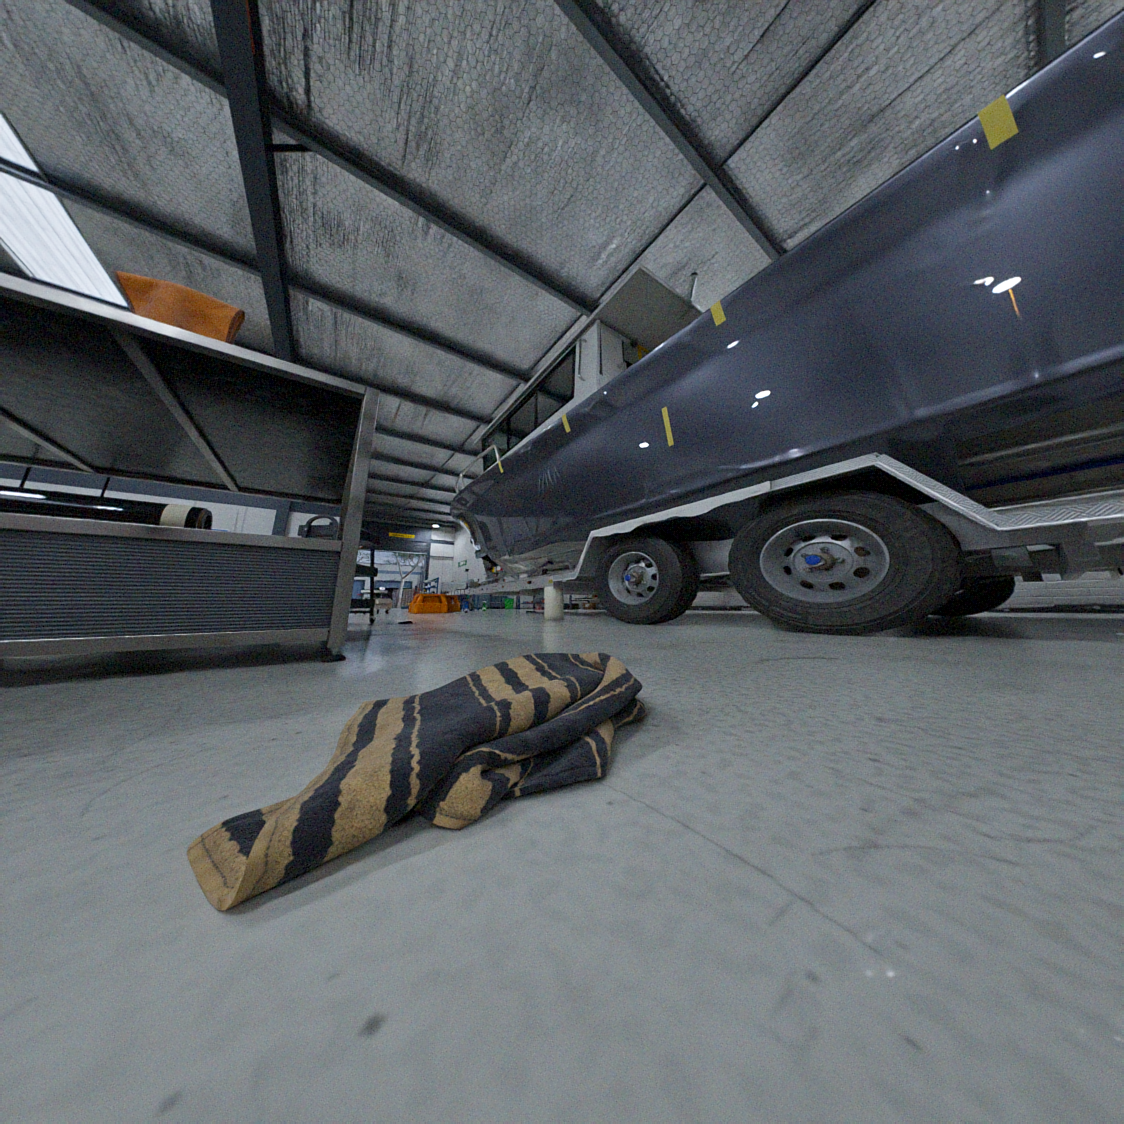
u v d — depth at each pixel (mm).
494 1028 87
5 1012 92
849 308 1139
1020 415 889
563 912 120
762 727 296
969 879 132
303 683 485
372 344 5050
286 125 2656
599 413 2110
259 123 2442
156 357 710
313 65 2411
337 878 136
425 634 1311
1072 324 806
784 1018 89
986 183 902
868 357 1101
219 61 2410
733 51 2343
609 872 137
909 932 111
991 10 2184
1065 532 917
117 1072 79
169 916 120
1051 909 119
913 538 981
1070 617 2091
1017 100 844
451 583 8335
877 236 1070
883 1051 82
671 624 1790
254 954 106
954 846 150
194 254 3760
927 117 2645
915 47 2320
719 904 122
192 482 1406
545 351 5181
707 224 3431
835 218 1133
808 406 1235
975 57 2365
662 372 1726
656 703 370
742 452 1427
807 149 2850
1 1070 80
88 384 792
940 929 112
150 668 621
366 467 783
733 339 1446
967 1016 89
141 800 192
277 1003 93
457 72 2442
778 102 2560
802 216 3349
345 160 2949
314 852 134
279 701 393
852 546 1144
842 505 1128
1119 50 741
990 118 876
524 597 10932
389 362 5425
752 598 1325
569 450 2393
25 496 584
